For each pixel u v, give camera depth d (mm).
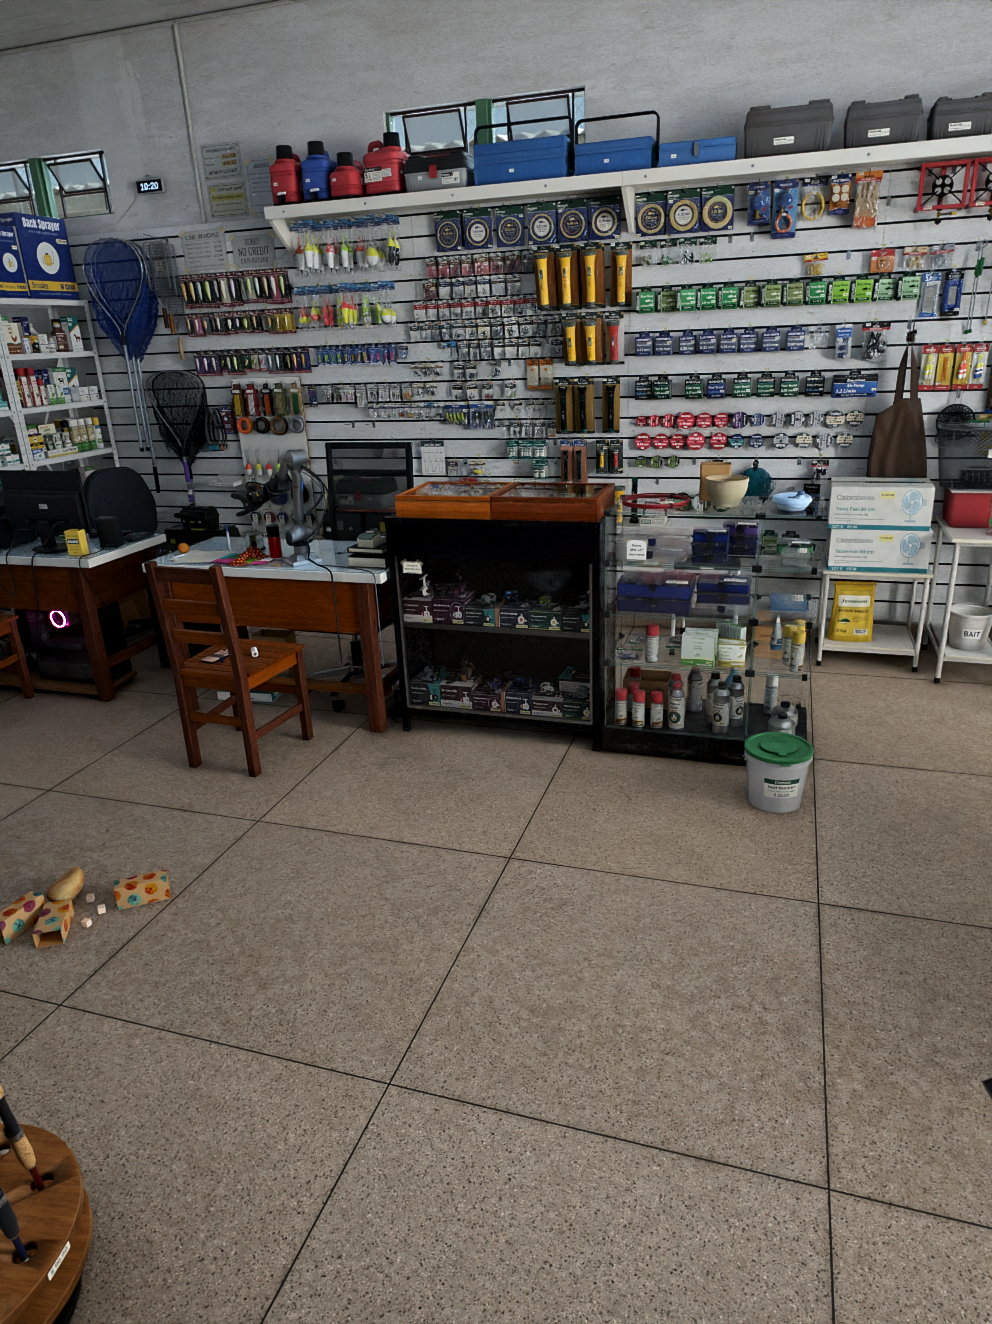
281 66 4752
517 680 3815
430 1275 1670
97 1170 1915
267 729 3667
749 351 4485
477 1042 2215
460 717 3867
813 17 3963
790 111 3884
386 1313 1609
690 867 2890
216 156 5037
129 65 5007
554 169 4259
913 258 4118
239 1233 1766
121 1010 2376
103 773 3715
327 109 4757
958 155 3885
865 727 3819
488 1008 2325
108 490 5201
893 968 2402
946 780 3356
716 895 2742
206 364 5449
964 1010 2246
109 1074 2168
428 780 3533
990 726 3776
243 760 3775
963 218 4049
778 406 4566
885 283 4177
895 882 2766
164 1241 1756
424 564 4030
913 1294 1601
